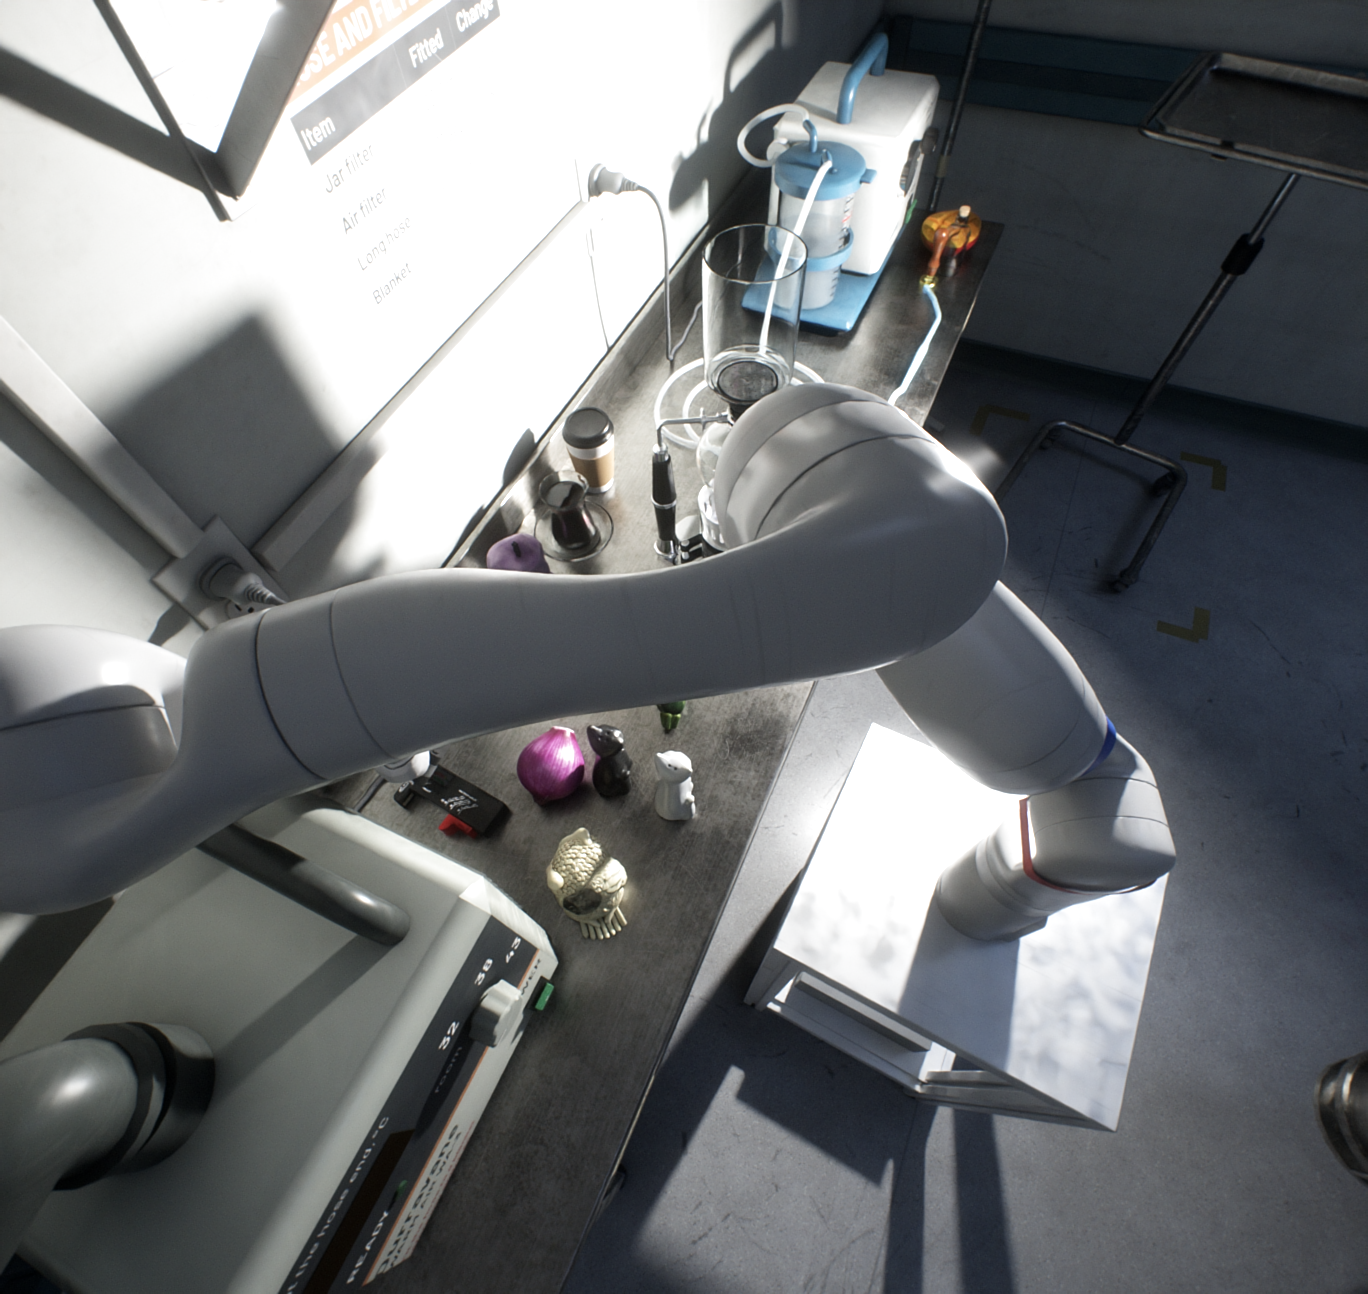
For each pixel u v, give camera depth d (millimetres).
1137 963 765
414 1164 482
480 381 803
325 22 358
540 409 939
